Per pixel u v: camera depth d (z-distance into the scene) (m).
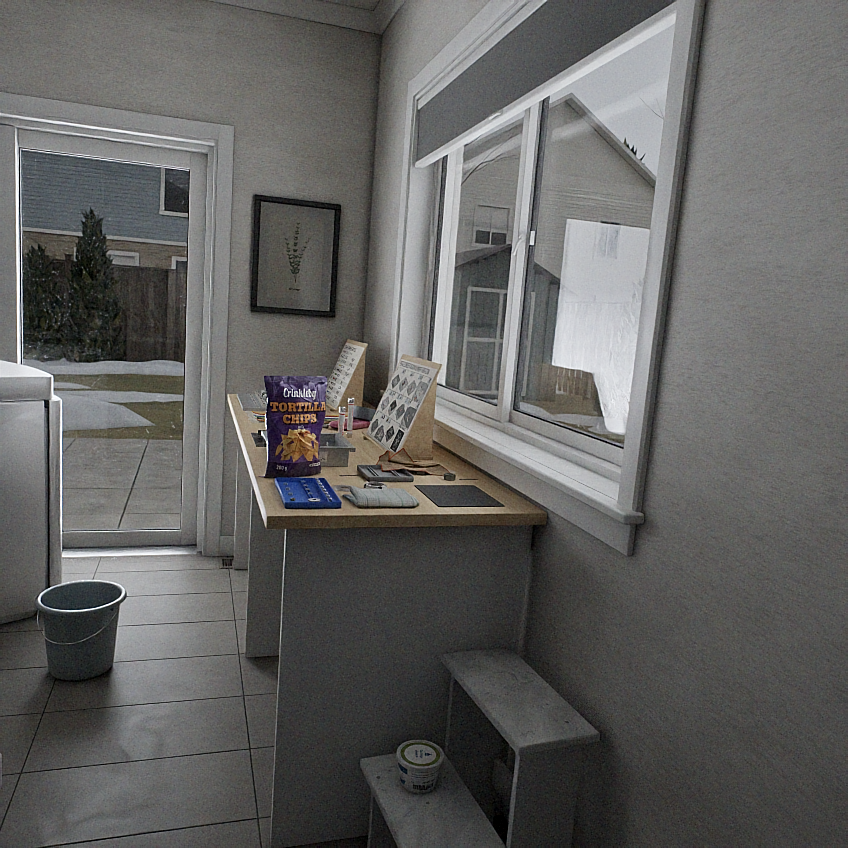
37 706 2.285
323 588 1.686
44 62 3.164
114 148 3.415
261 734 2.227
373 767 1.707
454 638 1.811
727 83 1.204
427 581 1.762
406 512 1.674
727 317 1.189
